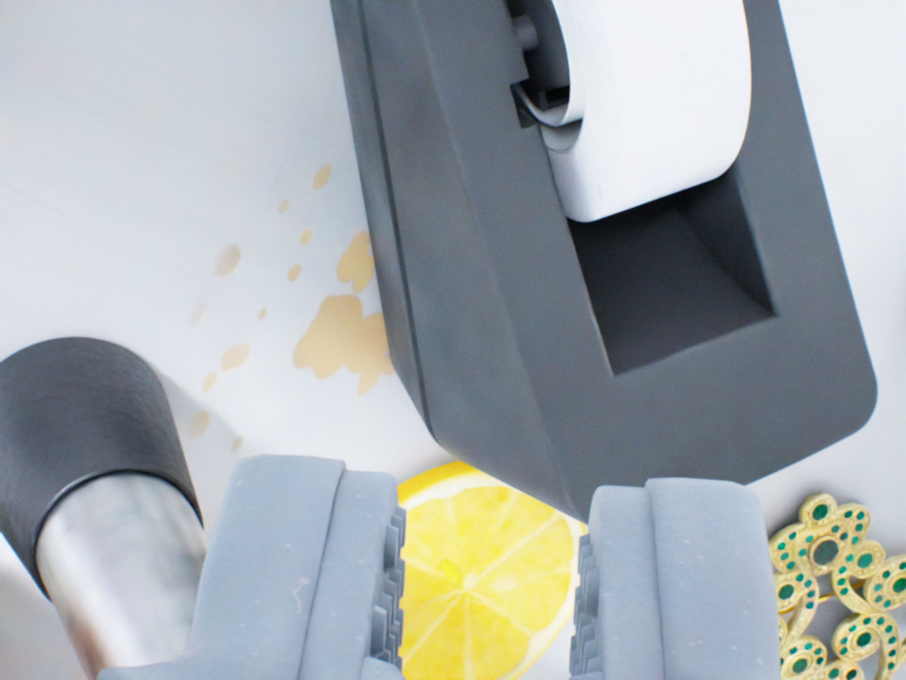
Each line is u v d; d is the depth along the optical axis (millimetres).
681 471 264
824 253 269
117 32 273
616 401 261
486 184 252
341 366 310
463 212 254
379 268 299
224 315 298
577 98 251
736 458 266
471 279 260
